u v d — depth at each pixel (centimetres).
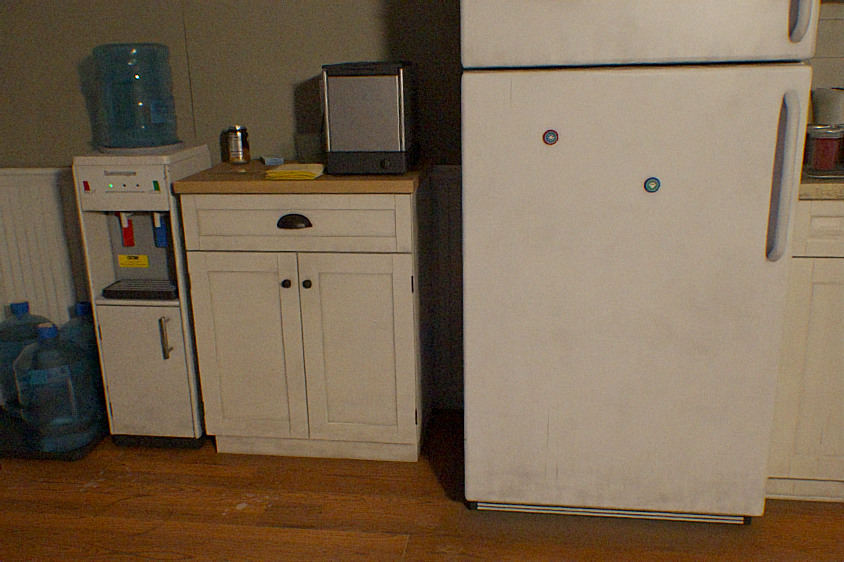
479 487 216.8
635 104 183.3
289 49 268.5
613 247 193.3
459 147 269.6
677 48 178.7
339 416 253.3
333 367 248.8
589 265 195.4
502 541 216.6
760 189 184.7
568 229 193.6
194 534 223.6
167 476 254.6
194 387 264.3
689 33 177.5
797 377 213.9
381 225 233.7
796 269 206.0
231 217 239.6
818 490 230.6
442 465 256.5
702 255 190.8
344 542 218.1
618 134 185.7
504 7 181.4
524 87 185.7
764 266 189.5
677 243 190.8
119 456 268.1
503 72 186.3
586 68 189.1
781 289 190.4
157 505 238.5
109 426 283.5
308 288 239.5
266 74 271.9
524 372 205.6
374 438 252.9
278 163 265.2
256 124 277.3
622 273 194.8
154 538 222.3
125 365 264.6
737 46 176.8
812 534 215.8
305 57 268.4
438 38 260.6
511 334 203.2
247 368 253.2
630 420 205.2
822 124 213.4
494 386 207.9
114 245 268.7
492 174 192.5
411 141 242.2
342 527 224.9
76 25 276.5
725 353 196.7
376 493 241.5
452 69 262.7
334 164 235.4
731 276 191.2
